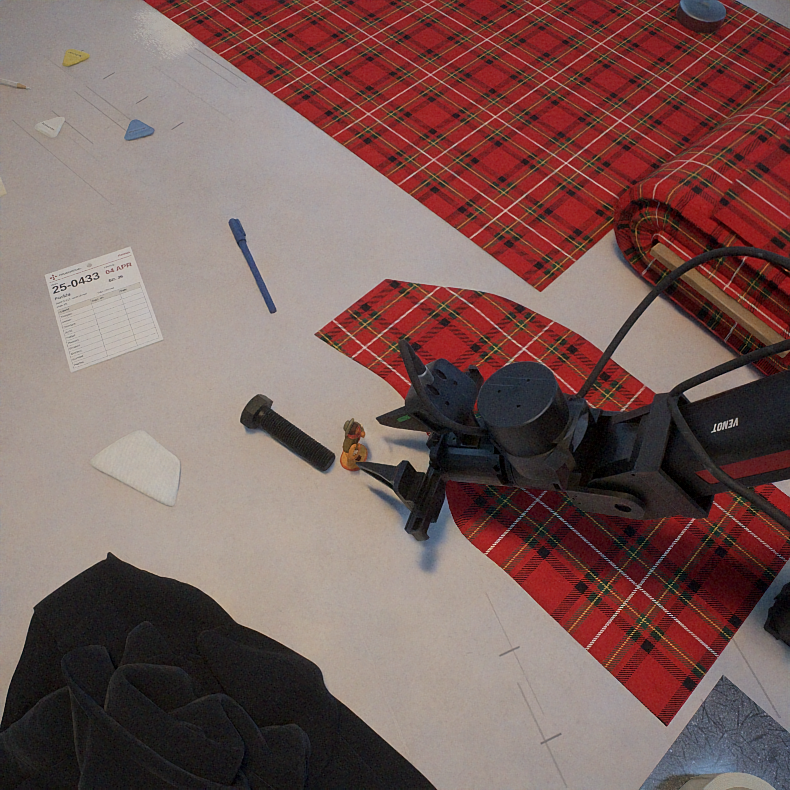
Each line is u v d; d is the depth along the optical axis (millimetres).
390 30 1086
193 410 758
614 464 518
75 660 576
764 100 842
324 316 822
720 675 638
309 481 722
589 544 695
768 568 687
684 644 650
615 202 919
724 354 810
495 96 1015
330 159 946
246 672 583
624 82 1040
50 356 786
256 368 785
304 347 800
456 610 663
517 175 938
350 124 978
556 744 608
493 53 1064
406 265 861
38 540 684
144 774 514
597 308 837
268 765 537
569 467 545
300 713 587
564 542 696
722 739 611
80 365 780
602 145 971
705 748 607
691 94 1032
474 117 992
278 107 995
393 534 697
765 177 749
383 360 793
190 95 1004
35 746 550
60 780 543
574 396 563
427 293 839
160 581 635
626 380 788
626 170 949
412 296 837
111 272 844
